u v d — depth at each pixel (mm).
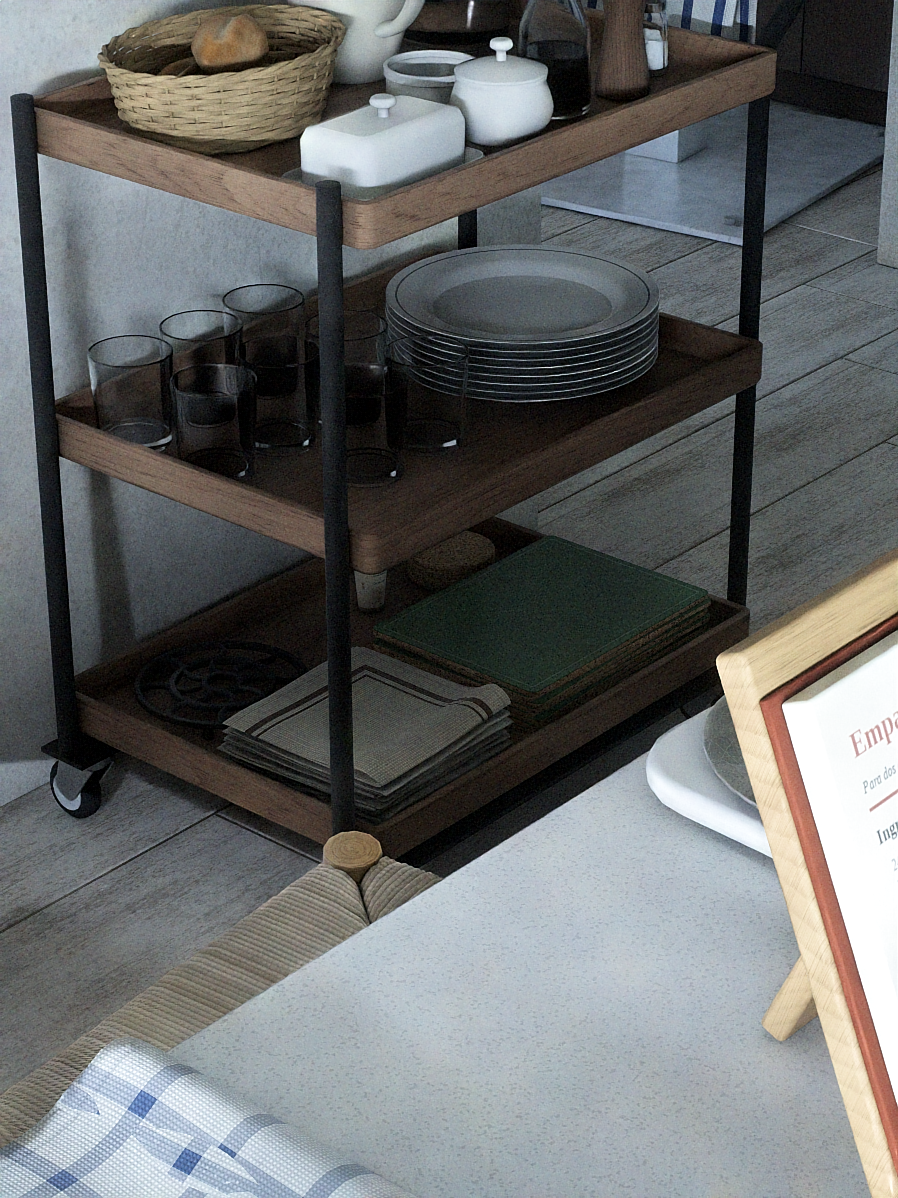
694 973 1109
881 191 4682
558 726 2813
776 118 4979
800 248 4446
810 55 4956
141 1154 995
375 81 2778
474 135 2571
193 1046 1068
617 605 3001
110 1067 1022
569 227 4532
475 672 2878
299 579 3120
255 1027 1078
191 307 2972
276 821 2727
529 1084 1046
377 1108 1034
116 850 2898
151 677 2965
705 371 2831
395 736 2753
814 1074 1051
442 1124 1026
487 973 1109
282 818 2719
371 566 2520
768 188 4652
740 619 3016
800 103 5079
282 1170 974
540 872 1173
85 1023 2634
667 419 2801
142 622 3057
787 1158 1008
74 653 2991
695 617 3021
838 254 4422
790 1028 1061
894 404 3903
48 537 2771
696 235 4486
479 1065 1057
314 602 3115
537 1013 1086
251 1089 1044
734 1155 1010
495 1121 1027
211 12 2710
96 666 2923
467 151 2551
